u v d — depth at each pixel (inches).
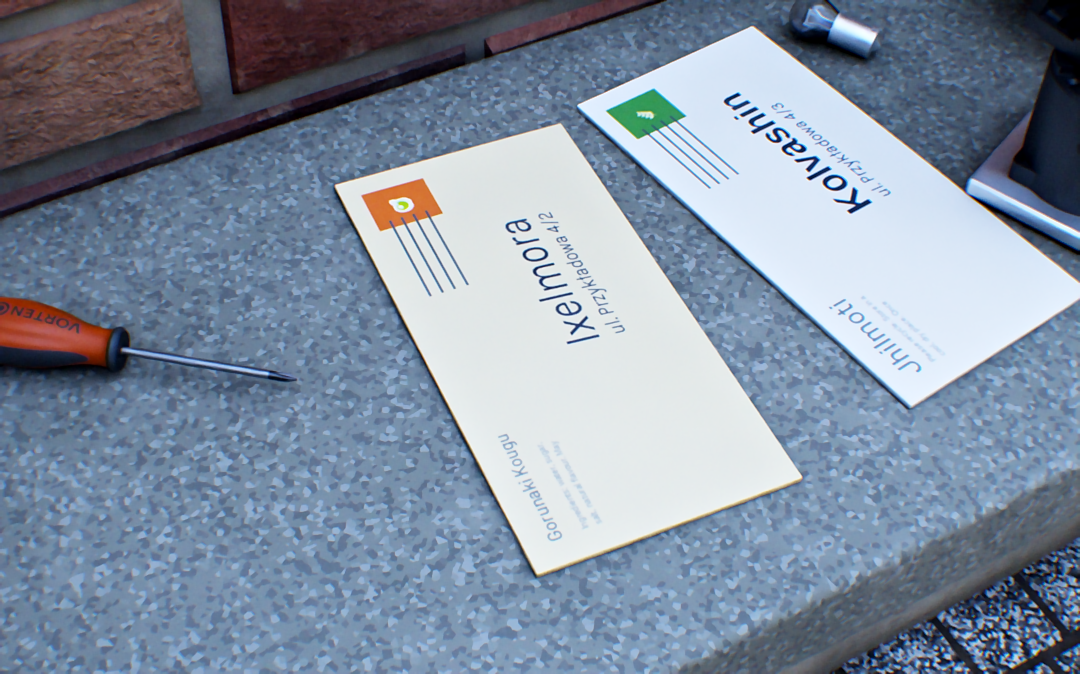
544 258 26.36
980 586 63.36
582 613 21.89
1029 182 27.30
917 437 24.14
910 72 30.17
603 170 28.03
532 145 28.26
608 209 27.19
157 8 25.85
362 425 24.03
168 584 22.02
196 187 27.49
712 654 21.66
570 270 26.19
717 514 23.08
